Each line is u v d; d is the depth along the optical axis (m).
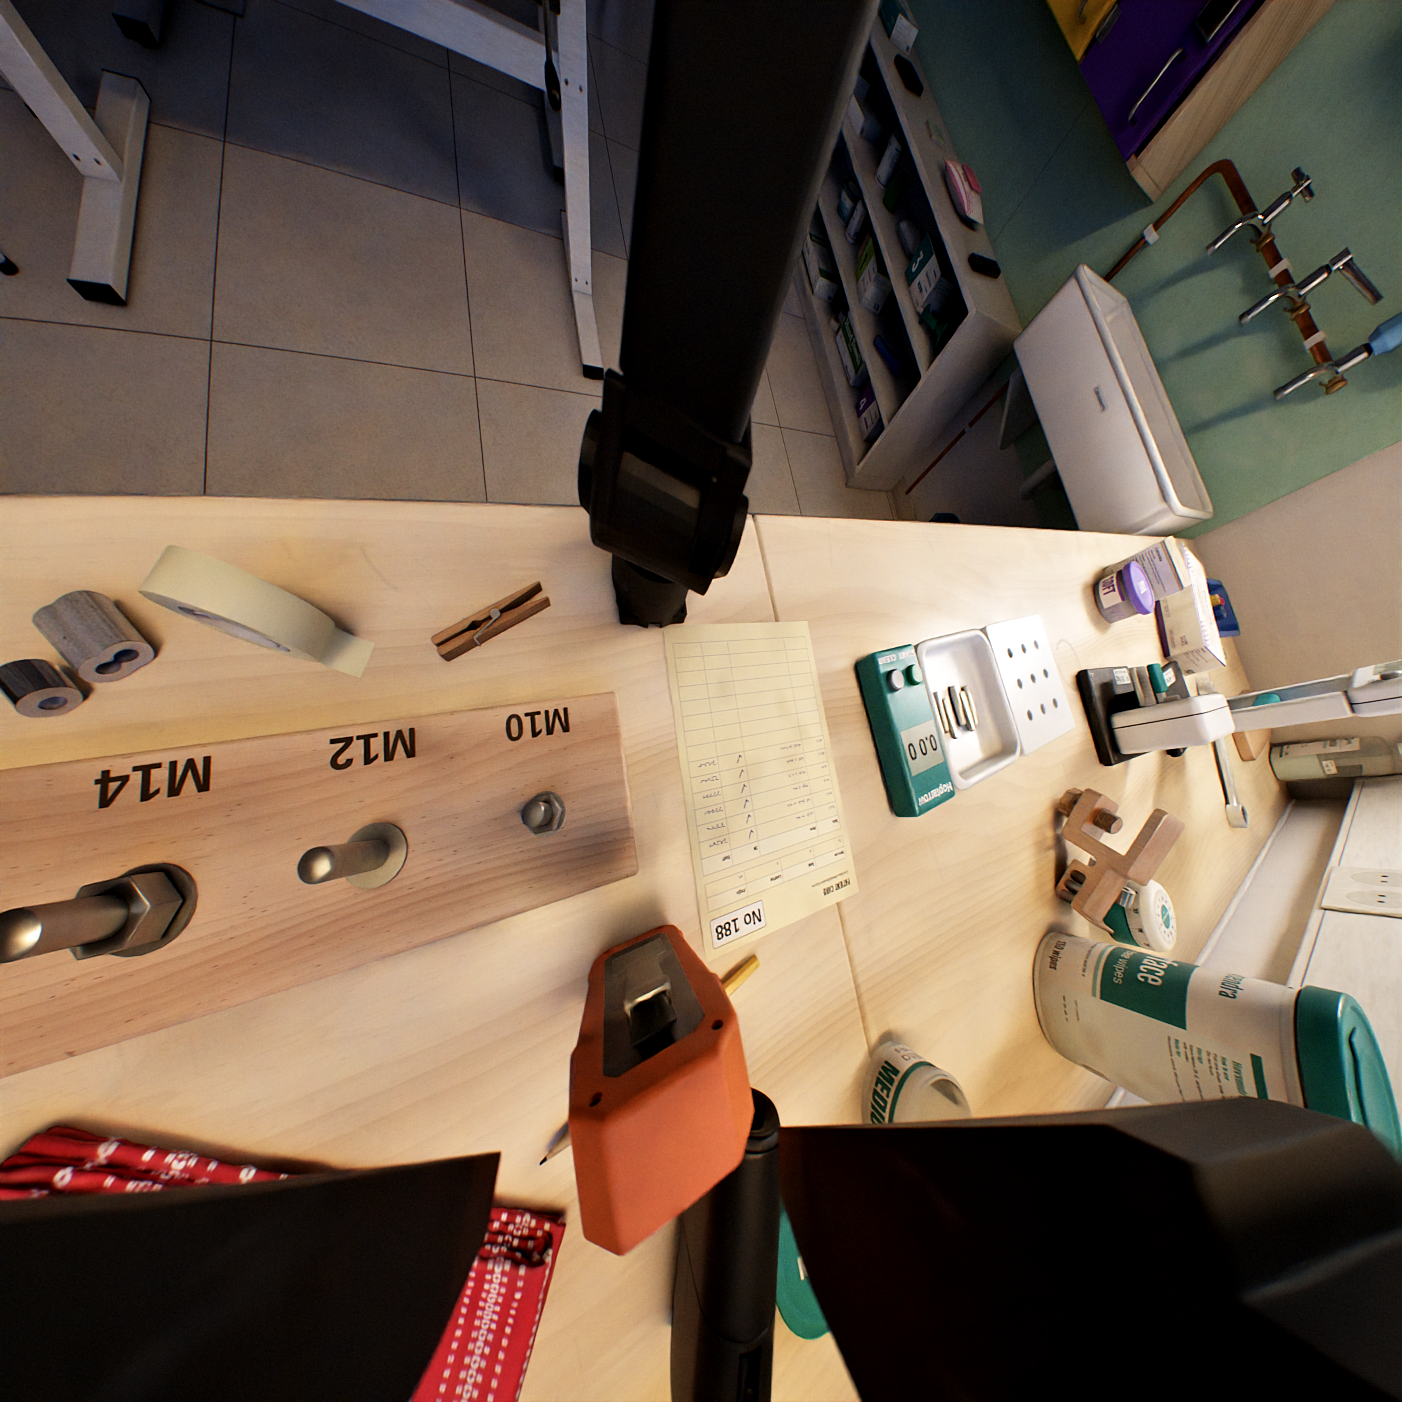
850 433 1.519
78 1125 0.128
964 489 1.389
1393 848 0.493
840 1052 0.254
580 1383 0.169
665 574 0.168
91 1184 0.118
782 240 0.094
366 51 1.091
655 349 0.111
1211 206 0.767
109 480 0.686
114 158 0.733
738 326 0.107
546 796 0.184
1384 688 0.391
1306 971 0.372
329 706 0.183
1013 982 0.333
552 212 1.250
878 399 1.359
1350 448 0.661
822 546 0.347
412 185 1.065
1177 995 0.261
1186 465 0.840
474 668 0.213
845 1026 0.260
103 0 0.829
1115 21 0.747
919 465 1.551
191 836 0.140
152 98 0.836
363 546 0.203
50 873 0.124
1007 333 1.094
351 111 1.034
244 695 0.171
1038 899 0.370
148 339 0.751
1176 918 0.475
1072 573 0.552
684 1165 0.097
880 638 0.354
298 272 0.896
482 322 1.067
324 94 1.011
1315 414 0.690
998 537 0.484
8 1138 0.120
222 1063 0.146
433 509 0.221
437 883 0.169
